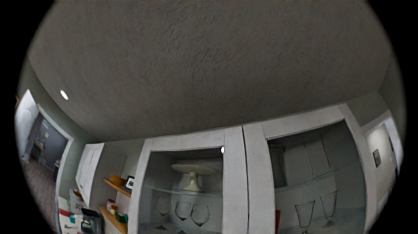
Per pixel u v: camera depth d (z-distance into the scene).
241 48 0.393
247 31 0.332
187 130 0.910
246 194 0.264
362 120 0.326
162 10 0.264
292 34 0.299
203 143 0.427
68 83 0.439
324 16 0.168
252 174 0.295
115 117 0.824
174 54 0.423
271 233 0.159
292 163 0.485
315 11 0.174
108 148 0.828
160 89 0.580
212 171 0.483
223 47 0.396
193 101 0.648
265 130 0.367
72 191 0.542
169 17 0.292
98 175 0.621
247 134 0.384
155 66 0.465
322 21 0.193
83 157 0.969
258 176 0.285
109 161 0.796
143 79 0.522
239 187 0.285
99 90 0.559
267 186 0.256
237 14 0.283
